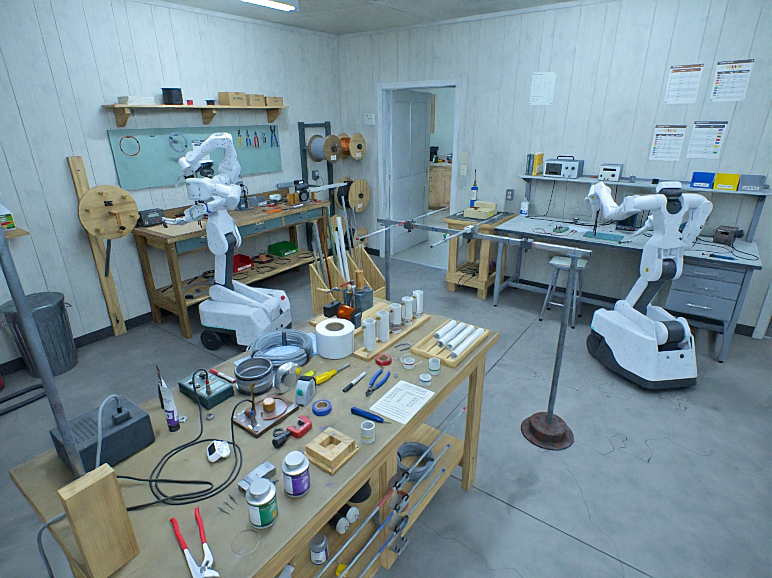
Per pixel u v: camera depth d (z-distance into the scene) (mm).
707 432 2560
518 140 4272
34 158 3077
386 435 1319
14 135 2964
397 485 1405
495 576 1776
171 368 3263
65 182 3256
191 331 3821
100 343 3633
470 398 1983
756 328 3589
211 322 3375
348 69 5187
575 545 1900
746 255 3120
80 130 3264
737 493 2150
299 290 4691
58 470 1200
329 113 5293
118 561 933
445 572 1793
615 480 2233
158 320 3949
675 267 2869
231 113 4238
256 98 4216
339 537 1707
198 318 4065
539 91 4026
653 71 3488
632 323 3058
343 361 1717
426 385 1553
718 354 3379
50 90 3071
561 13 3739
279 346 1819
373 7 3806
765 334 3674
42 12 2949
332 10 3899
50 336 3079
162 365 3304
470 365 1715
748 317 3609
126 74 3434
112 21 3285
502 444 2483
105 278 3582
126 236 3688
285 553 993
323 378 1569
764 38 3066
